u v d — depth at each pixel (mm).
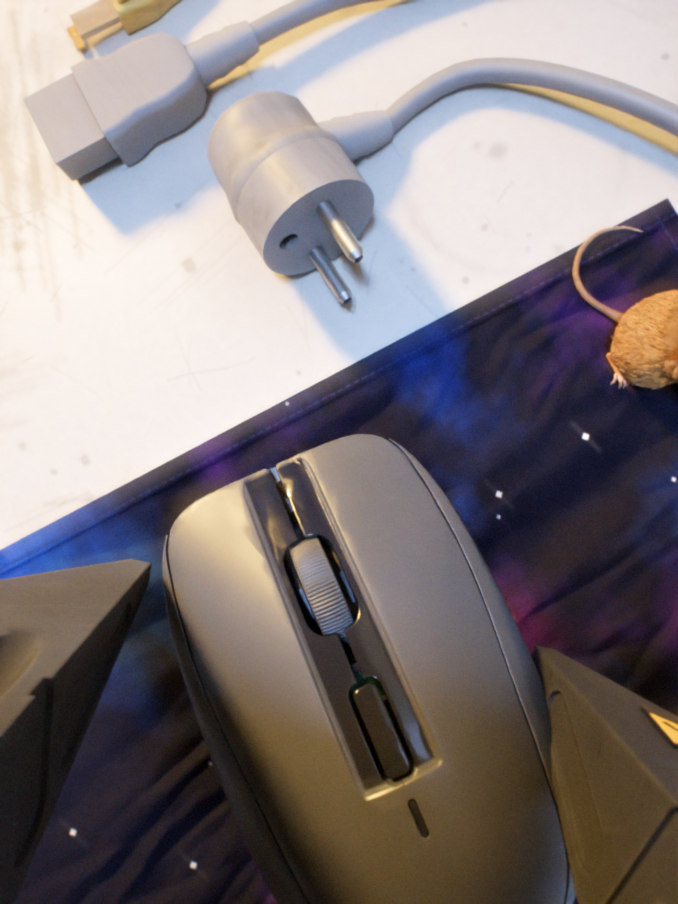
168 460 207
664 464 196
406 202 209
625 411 198
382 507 124
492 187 207
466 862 102
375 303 207
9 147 219
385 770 105
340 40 214
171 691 200
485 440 200
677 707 191
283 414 205
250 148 181
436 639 113
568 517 197
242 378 208
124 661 202
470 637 116
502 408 201
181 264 212
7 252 216
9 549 207
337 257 209
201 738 199
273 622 115
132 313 211
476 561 125
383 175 210
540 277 203
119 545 205
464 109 210
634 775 91
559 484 198
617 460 197
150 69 198
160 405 209
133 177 215
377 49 213
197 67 202
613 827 93
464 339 203
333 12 215
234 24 203
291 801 108
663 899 81
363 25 214
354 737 107
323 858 106
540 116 208
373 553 119
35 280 214
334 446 132
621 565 195
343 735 107
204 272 211
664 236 202
